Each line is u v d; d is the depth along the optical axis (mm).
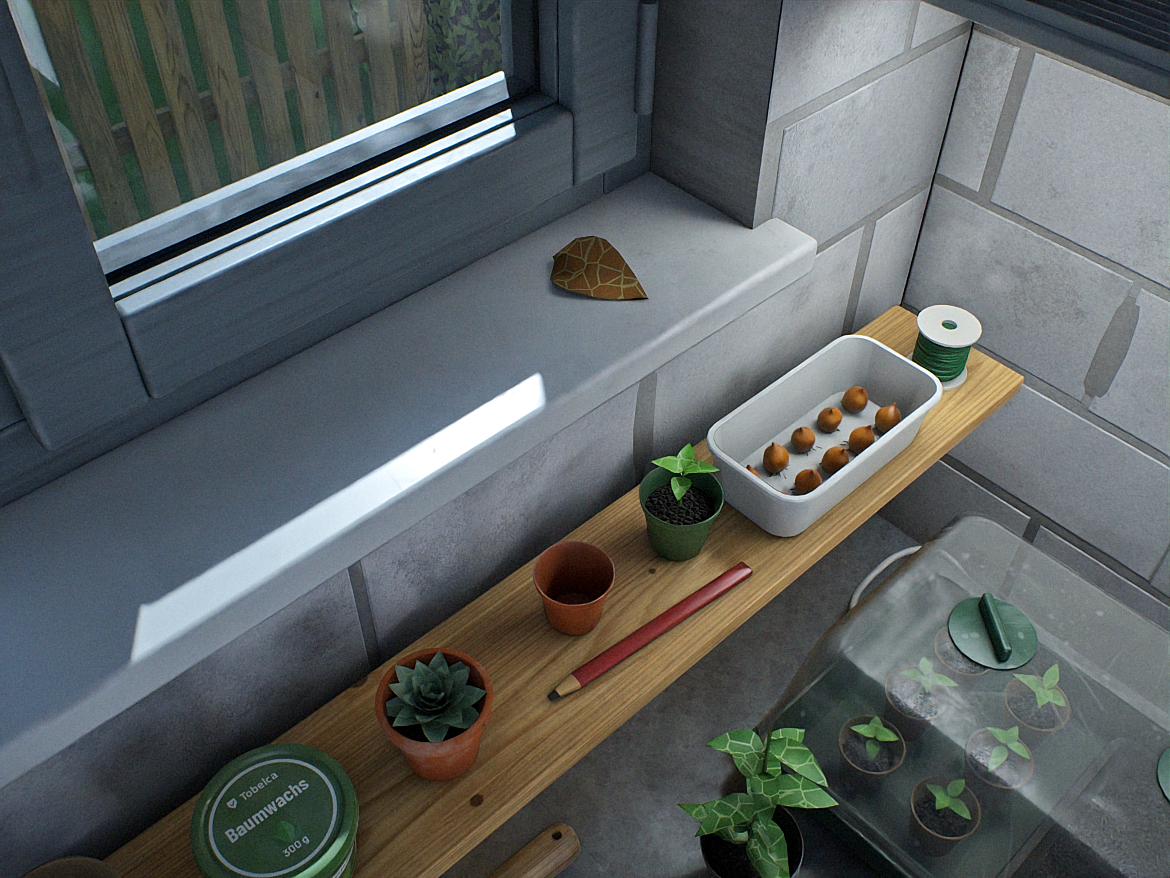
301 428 686
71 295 572
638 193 868
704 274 797
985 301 1023
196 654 594
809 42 756
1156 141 836
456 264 789
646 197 864
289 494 648
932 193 1009
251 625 613
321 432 684
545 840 905
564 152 771
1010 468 1098
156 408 675
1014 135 920
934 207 1015
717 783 981
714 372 910
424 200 705
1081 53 647
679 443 934
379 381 716
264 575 607
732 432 860
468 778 702
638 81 780
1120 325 932
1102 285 927
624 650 761
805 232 891
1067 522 1077
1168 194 849
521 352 737
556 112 756
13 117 456
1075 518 1068
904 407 916
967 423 927
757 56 751
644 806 965
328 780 635
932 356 941
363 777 701
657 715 1027
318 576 630
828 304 988
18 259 542
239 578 606
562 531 877
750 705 1035
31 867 655
